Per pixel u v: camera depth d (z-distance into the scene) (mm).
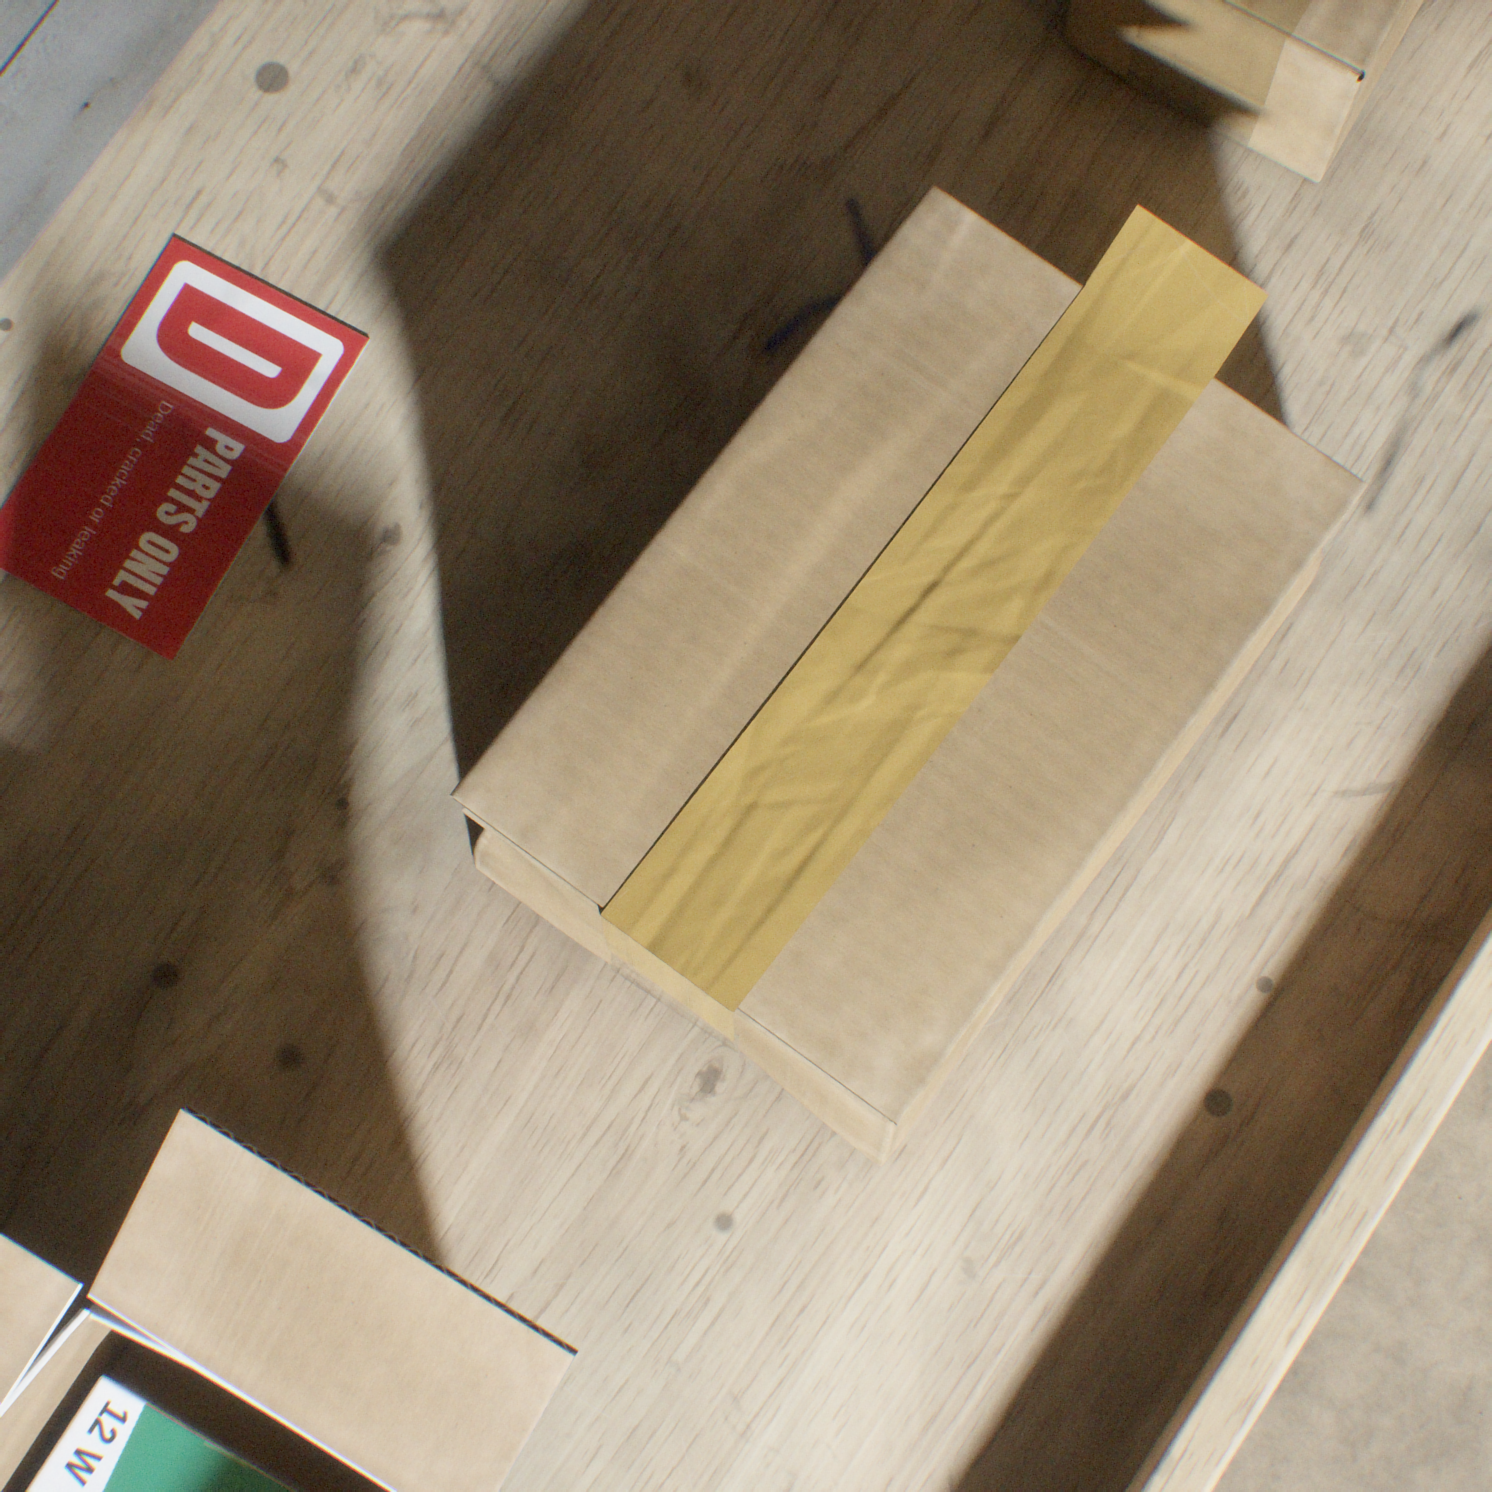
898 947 975
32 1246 1049
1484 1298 1902
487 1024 1067
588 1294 1047
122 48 1148
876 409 1015
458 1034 1066
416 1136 1058
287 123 1142
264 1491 979
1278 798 1088
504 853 1035
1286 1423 1884
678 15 1153
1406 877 1082
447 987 1070
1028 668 996
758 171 1139
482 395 1119
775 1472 1034
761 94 1146
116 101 1143
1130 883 1080
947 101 1146
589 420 1117
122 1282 935
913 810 985
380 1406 922
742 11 1154
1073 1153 1059
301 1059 1064
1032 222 1136
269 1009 1068
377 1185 1055
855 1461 1035
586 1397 1039
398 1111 1060
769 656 996
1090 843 983
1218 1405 1001
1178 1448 998
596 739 990
